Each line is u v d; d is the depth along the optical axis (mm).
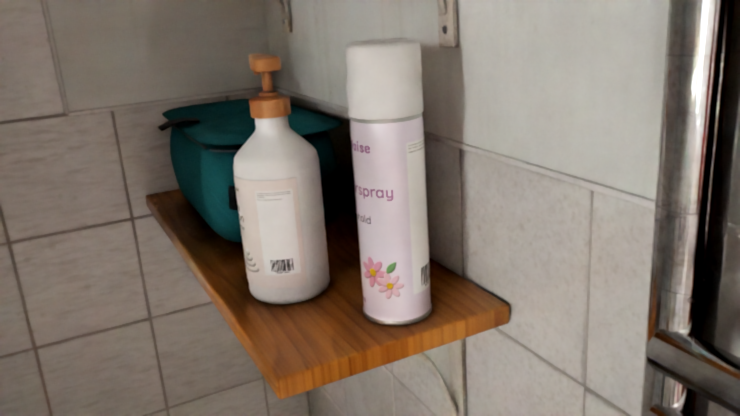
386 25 651
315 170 560
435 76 591
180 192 927
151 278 976
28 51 834
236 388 1086
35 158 867
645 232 414
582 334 485
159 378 1021
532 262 520
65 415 969
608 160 429
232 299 594
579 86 439
